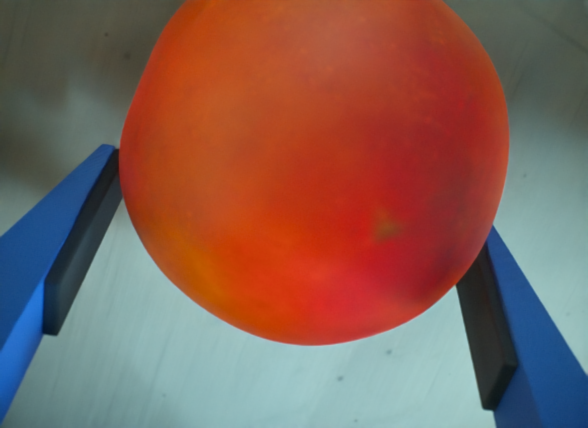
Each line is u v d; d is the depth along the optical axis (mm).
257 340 145
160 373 142
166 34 93
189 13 91
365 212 79
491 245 110
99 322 136
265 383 149
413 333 153
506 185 145
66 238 92
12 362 78
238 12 86
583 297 160
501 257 108
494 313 97
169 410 146
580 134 145
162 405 145
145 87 92
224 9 87
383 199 79
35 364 136
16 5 113
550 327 95
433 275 87
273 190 79
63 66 118
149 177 87
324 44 81
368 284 84
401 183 80
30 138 121
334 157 79
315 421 155
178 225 85
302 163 79
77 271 93
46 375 137
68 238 92
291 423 154
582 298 160
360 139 79
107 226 108
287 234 80
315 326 89
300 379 151
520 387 88
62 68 118
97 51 119
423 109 82
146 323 138
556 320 161
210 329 142
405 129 80
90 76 120
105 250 131
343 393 154
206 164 81
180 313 139
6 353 75
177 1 119
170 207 85
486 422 167
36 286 82
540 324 96
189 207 83
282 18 83
